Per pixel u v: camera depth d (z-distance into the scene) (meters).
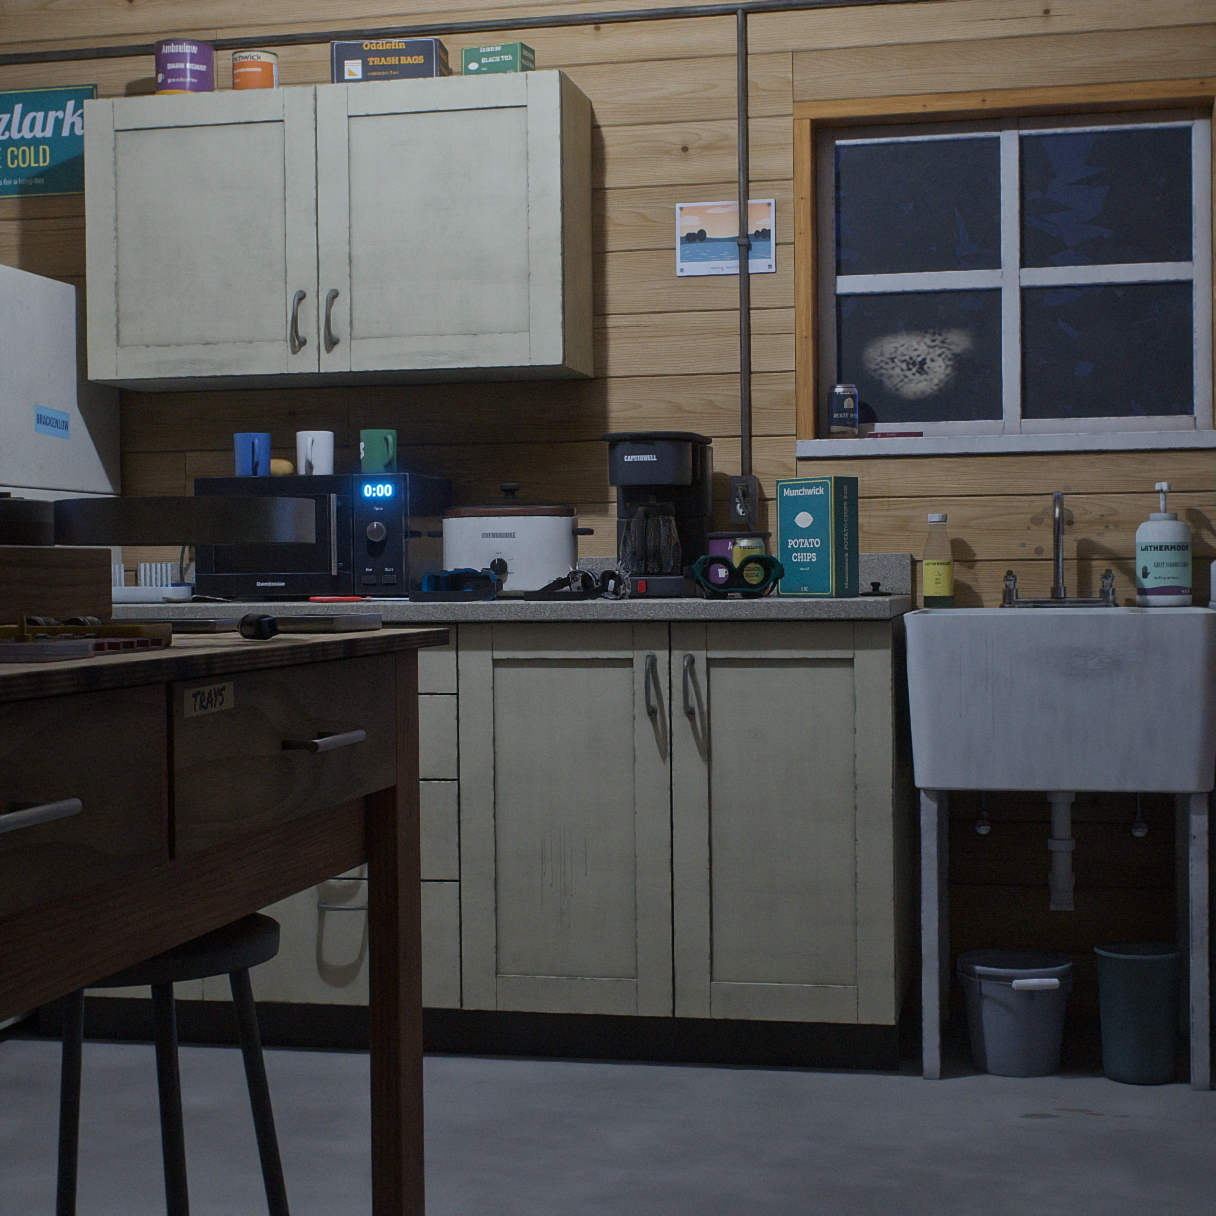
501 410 4.596
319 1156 3.378
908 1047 4.100
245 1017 2.189
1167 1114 3.578
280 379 4.496
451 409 4.621
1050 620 3.744
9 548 2.079
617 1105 3.679
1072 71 4.321
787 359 4.459
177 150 4.438
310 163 4.366
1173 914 4.306
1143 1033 3.769
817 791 3.872
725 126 4.479
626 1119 3.585
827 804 3.869
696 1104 3.680
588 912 3.970
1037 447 4.338
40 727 1.500
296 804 2.012
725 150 4.480
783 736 3.884
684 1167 3.292
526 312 4.280
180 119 4.427
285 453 4.706
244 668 1.816
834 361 4.531
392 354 4.335
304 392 4.694
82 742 1.565
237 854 1.972
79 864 1.559
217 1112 3.662
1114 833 4.329
